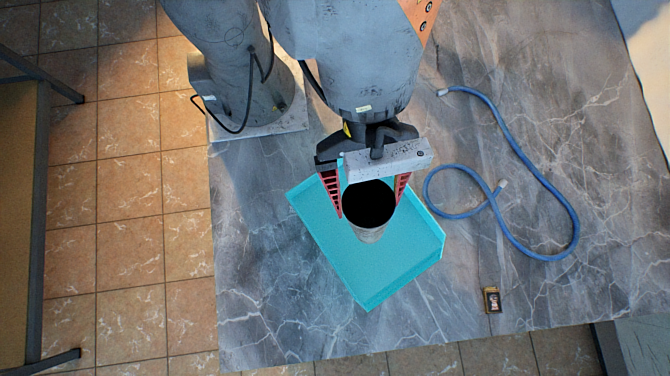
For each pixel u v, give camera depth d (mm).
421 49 300
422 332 858
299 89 987
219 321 872
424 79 997
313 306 875
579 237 898
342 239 782
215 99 911
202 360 1521
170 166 1706
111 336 1549
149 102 1778
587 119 964
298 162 953
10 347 1318
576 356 1497
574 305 864
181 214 1656
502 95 983
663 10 891
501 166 941
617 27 1020
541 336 1516
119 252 1624
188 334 1544
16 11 1904
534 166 925
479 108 976
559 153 945
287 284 888
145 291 1586
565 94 980
